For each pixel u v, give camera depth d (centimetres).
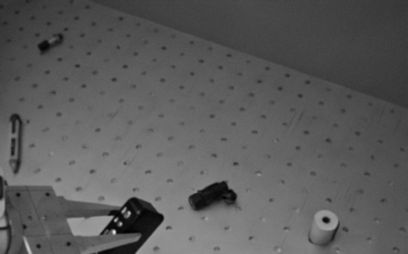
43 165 109.0
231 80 123.8
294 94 121.7
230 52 129.1
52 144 112.1
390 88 135.0
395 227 102.7
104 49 128.7
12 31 131.7
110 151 111.4
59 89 121.0
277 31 137.1
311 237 99.8
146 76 123.9
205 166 109.8
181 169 109.2
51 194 73.0
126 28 133.2
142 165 109.6
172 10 147.4
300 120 117.4
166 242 99.8
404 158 112.2
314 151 112.6
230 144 113.2
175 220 102.5
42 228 68.3
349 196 106.5
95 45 129.4
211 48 130.2
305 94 121.8
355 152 112.8
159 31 132.8
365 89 138.8
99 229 101.0
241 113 118.1
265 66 126.6
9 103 118.3
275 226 102.2
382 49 127.3
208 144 113.0
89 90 121.0
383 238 101.3
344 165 111.5
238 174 108.9
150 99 119.9
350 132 115.8
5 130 113.9
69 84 121.9
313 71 141.9
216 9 140.3
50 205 71.6
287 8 130.4
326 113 118.7
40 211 69.9
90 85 121.9
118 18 135.2
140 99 119.8
